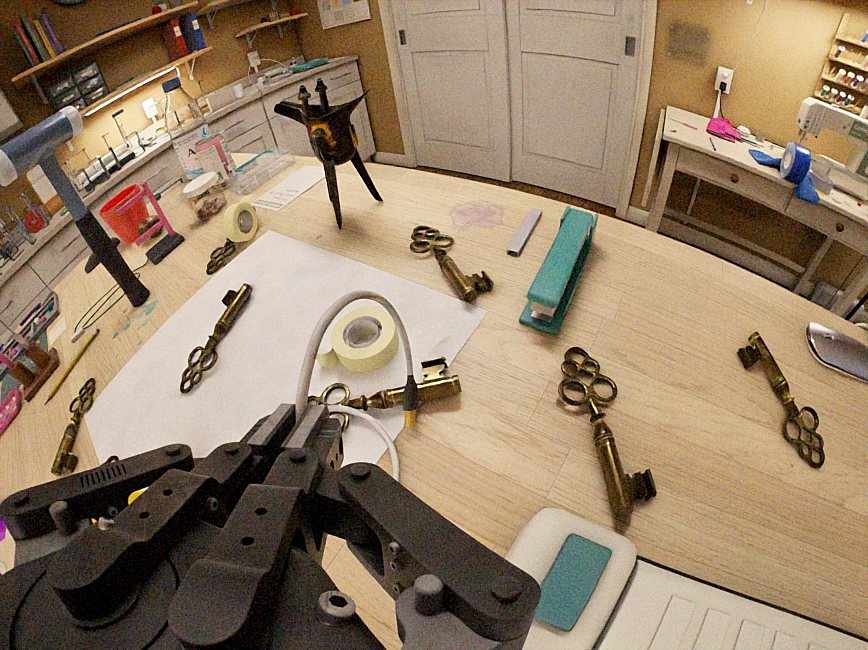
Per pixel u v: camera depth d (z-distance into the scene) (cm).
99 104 110.9
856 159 64.0
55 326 42.5
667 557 16.4
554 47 142.5
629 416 23.6
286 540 5.4
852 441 16.3
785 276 134.3
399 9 161.6
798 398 20.6
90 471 6.1
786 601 11.4
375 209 45.9
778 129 95.7
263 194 55.5
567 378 25.6
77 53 88.6
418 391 25.6
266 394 28.7
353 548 8.0
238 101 149.9
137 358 33.6
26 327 44.0
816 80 70.3
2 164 17.1
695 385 24.0
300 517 6.5
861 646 5.3
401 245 39.8
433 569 5.3
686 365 25.3
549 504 20.6
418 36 171.8
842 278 108.2
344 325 30.1
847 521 12.8
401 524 6.5
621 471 19.7
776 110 91.0
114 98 116.6
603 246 36.1
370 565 7.3
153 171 129.7
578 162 186.0
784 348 24.0
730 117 109.0
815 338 22.5
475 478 22.5
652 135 142.4
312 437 10.8
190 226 53.8
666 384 24.6
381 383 28.2
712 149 90.3
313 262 39.9
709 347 26.0
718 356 25.2
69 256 105.7
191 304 38.5
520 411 25.3
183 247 49.0
